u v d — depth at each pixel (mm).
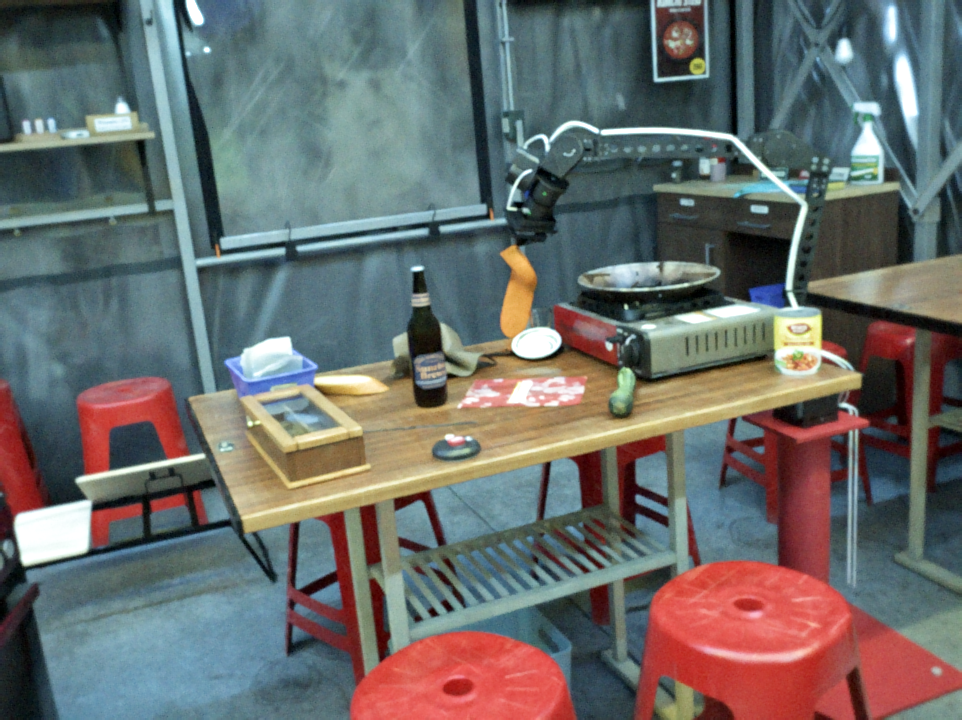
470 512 2999
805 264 1879
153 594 2648
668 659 1413
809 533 1956
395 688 1328
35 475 2901
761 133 1791
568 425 1478
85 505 2673
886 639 2113
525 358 1886
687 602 1482
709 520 2797
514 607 1656
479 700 1284
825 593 1471
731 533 2704
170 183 3182
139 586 2702
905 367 2841
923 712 1882
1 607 1589
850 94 3423
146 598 2629
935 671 1970
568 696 1310
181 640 2395
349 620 2075
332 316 3571
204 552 2883
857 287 2250
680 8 3707
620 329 1691
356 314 3610
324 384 1751
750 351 1704
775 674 1319
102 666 2309
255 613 2495
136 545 2442
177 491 2769
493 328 3833
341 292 3566
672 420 1470
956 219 3534
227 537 2975
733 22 5661
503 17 3481
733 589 1506
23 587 1646
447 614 1626
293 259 3372
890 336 2871
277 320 3489
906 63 3620
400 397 1701
